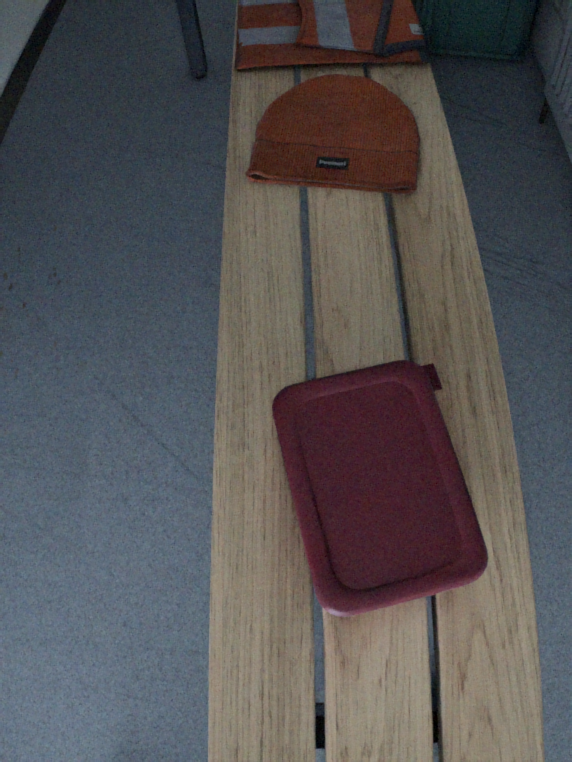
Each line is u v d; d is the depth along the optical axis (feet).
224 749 1.547
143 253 4.133
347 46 2.674
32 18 1.480
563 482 3.255
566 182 4.162
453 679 1.580
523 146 4.336
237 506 1.839
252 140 2.481
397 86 2.579
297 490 1.588
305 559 1.758
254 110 2.565
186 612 3.130
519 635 1.611
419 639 1.636
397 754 1.506
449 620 1.650
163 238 4.174
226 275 2.193
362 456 1.623
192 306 3.917
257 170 2.318
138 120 4.742
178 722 2.890
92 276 4.088
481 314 2.051
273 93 2.607
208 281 3.989
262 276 2.180
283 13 2.865
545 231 3.980
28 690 2.990
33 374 3.803
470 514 1.524
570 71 3.480
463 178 4.222
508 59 4.820
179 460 3.489
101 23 5.503
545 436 3.376
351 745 1.528
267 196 2.339
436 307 2.075
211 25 5.284
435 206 2.263
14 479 3.512
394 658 1.620
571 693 2.776
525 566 1.692
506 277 3.841
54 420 3.655
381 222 2.245
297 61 2.654
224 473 1.886
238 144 2.477
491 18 4.456
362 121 2.448
